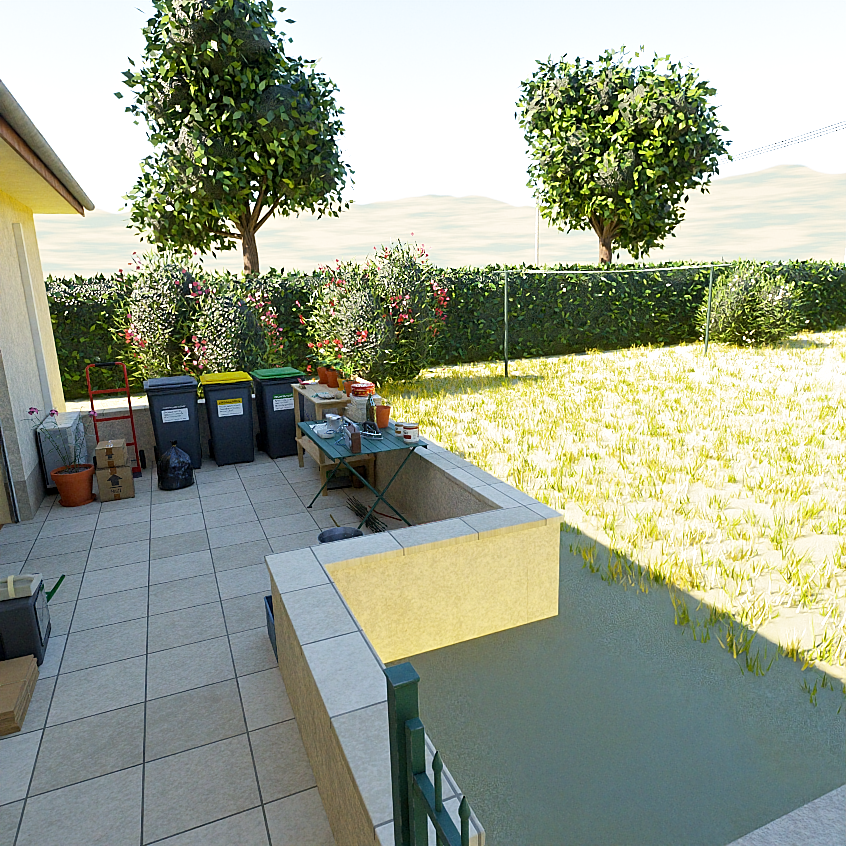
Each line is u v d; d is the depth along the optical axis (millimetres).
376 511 4934
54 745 2521
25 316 5736
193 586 3823
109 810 2198
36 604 3034
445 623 3088
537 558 3236
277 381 6341
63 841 2080
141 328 8278
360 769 1582
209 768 2374
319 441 4372
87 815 2180
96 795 2265
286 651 2636
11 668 2865
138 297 8263
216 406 6175
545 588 3299
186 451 6184
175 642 3226
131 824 2137
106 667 3031
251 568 4041
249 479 5897
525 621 3291
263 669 2975
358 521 4776
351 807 1710
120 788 2293
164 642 3229
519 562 3194
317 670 1992
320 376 6033
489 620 3194
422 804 1195
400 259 9896
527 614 3287
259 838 2067
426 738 1682
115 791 2280
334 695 1869
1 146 3816
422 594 2999
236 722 2620
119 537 4617
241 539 4508
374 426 4380
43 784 2323
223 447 6304
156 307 8198
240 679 2905
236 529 4696
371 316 9366
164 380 6150
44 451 5474
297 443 6178
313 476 5925
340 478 5751
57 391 6877
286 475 5983
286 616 2387
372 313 9372
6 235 5392
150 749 2482
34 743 2536
